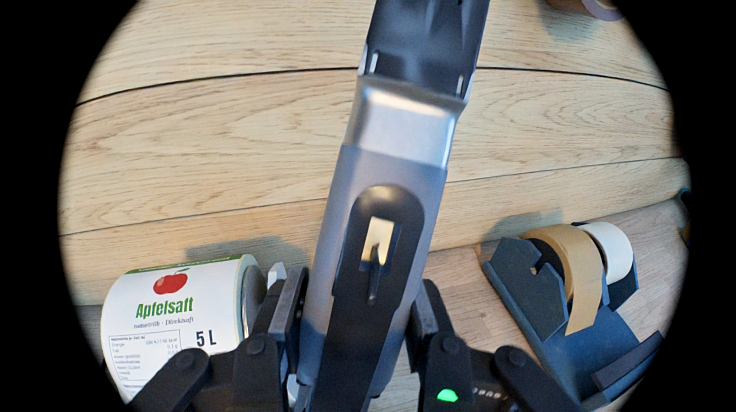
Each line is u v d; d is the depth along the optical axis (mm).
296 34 204
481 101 284
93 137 204
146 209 265
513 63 264
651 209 558
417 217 77
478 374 76
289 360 88
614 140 381
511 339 337
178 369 66
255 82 219
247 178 275
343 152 90
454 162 330
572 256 277
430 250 438
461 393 66
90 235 263
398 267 80
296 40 207
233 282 197
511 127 317
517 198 408
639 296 382
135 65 183
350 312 84
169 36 179
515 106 299
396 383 296
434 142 89
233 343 177
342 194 89
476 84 270
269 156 266
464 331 345
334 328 85
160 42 179
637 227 508
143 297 181
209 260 225
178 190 262
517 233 473
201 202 278
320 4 194
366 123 88
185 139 232
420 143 89
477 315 363
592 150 382
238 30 191
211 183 267
